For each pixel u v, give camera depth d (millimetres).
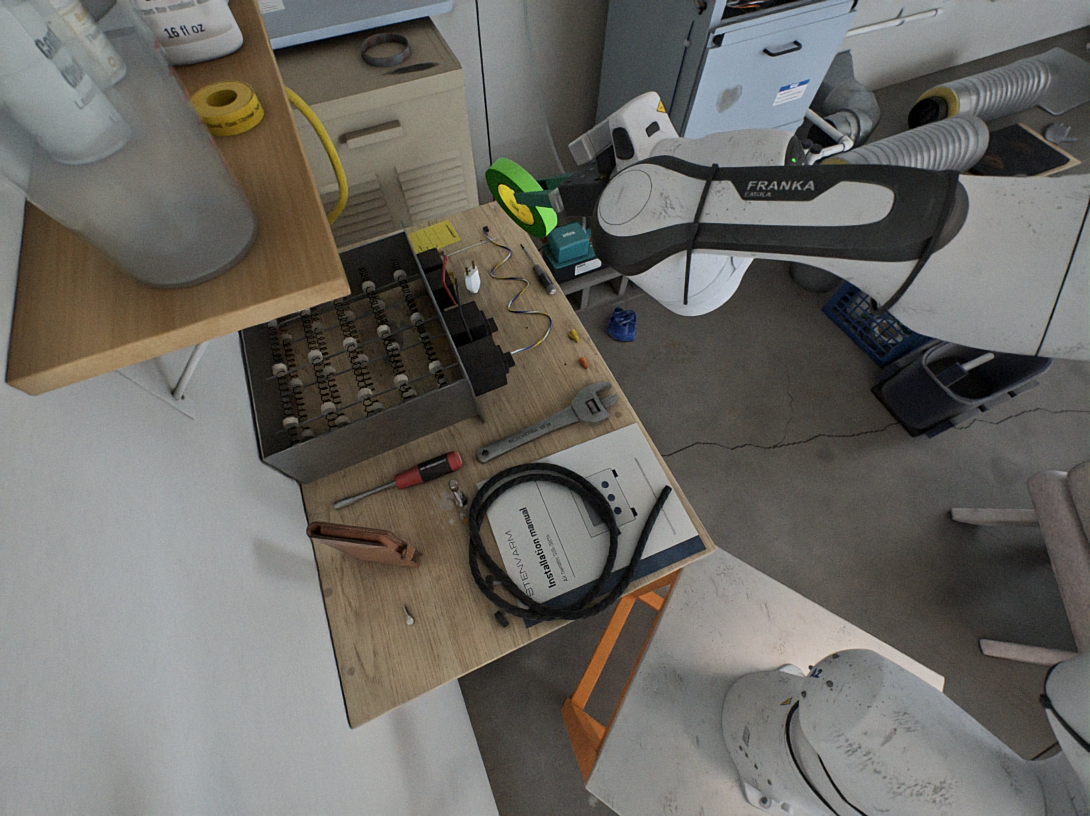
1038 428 1676
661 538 669
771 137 402
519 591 626
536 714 1287
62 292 328
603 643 1245
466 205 1259
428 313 867
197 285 330
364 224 1176
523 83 1812
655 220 362
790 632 703
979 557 1471
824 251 303
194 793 316
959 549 1482
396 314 867
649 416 1712
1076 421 1688
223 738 361
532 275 909
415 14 1020
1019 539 1495
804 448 1648
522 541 669
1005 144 2361
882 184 286
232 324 326
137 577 339
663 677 677
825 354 1832
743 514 1540
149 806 281
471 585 644
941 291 288
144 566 350
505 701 1301
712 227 340
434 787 791
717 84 1387
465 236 960
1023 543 1489
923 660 1339
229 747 364
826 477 1597
